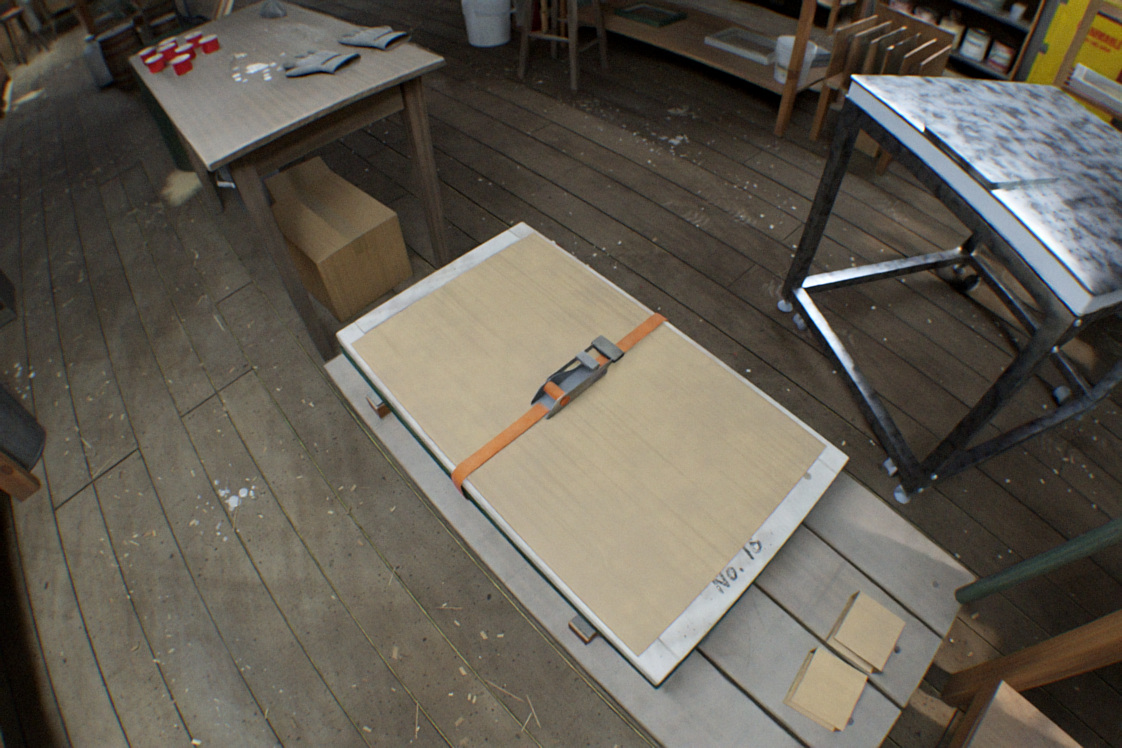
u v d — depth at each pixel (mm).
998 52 2860
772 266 1869
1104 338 1636
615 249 1932
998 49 2850
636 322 1127
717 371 1046
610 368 1057
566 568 823
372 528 1323
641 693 795
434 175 1531
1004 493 1296
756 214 2053
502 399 1019
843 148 1247
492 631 1168
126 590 1192
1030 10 2676
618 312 1145
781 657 815
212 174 2418
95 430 1505
